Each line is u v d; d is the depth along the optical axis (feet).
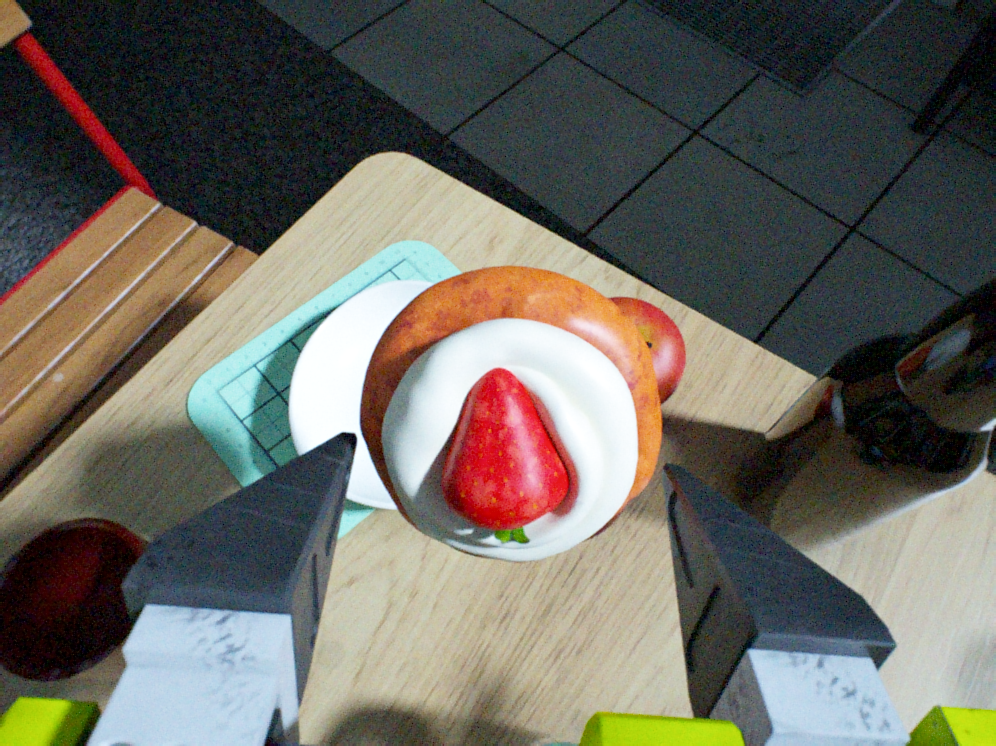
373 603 1.119
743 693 0.378
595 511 0.494
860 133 4.971
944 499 1.217
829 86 5.188
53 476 1.207
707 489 0.525
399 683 1.066
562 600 1.127
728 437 1.263
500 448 0.444
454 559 1.154
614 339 0.495
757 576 0.420
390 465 0.484
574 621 1.112
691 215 4.598
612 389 0.467
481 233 1.466
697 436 1.263
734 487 1.220
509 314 0.486
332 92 5.062
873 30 5.487
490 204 1.503
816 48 5.360
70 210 4.521
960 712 0.365
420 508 0.489
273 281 1.401
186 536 0.382
